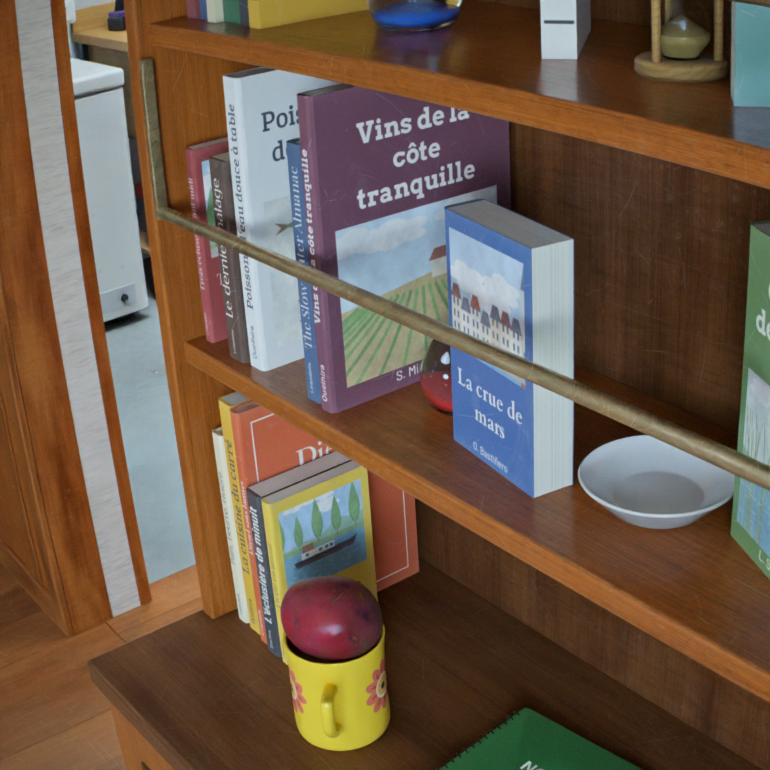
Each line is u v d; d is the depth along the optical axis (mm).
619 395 1010
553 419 857
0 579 2786
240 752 1094
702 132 608
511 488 889
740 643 721
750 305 745
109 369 2450
